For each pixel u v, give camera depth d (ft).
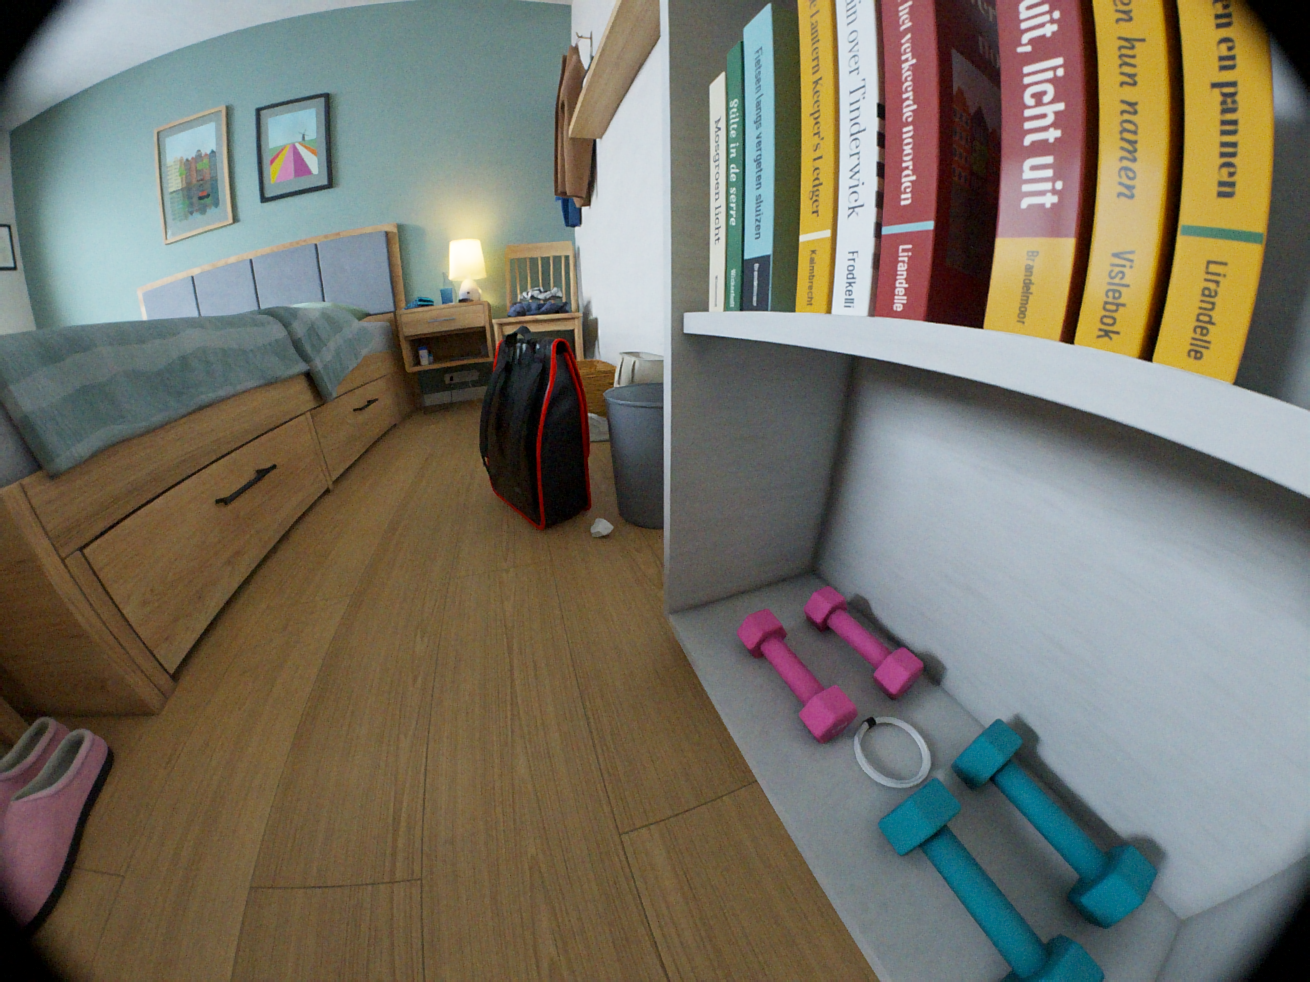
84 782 0.473
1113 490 0.573
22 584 0.479
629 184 3.348
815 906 0.700
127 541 0.963
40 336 0.514
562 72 3.742
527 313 5.525
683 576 1.475
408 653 1.539
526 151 5.424
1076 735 0.632
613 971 0.584
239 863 0.593
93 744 0.584
